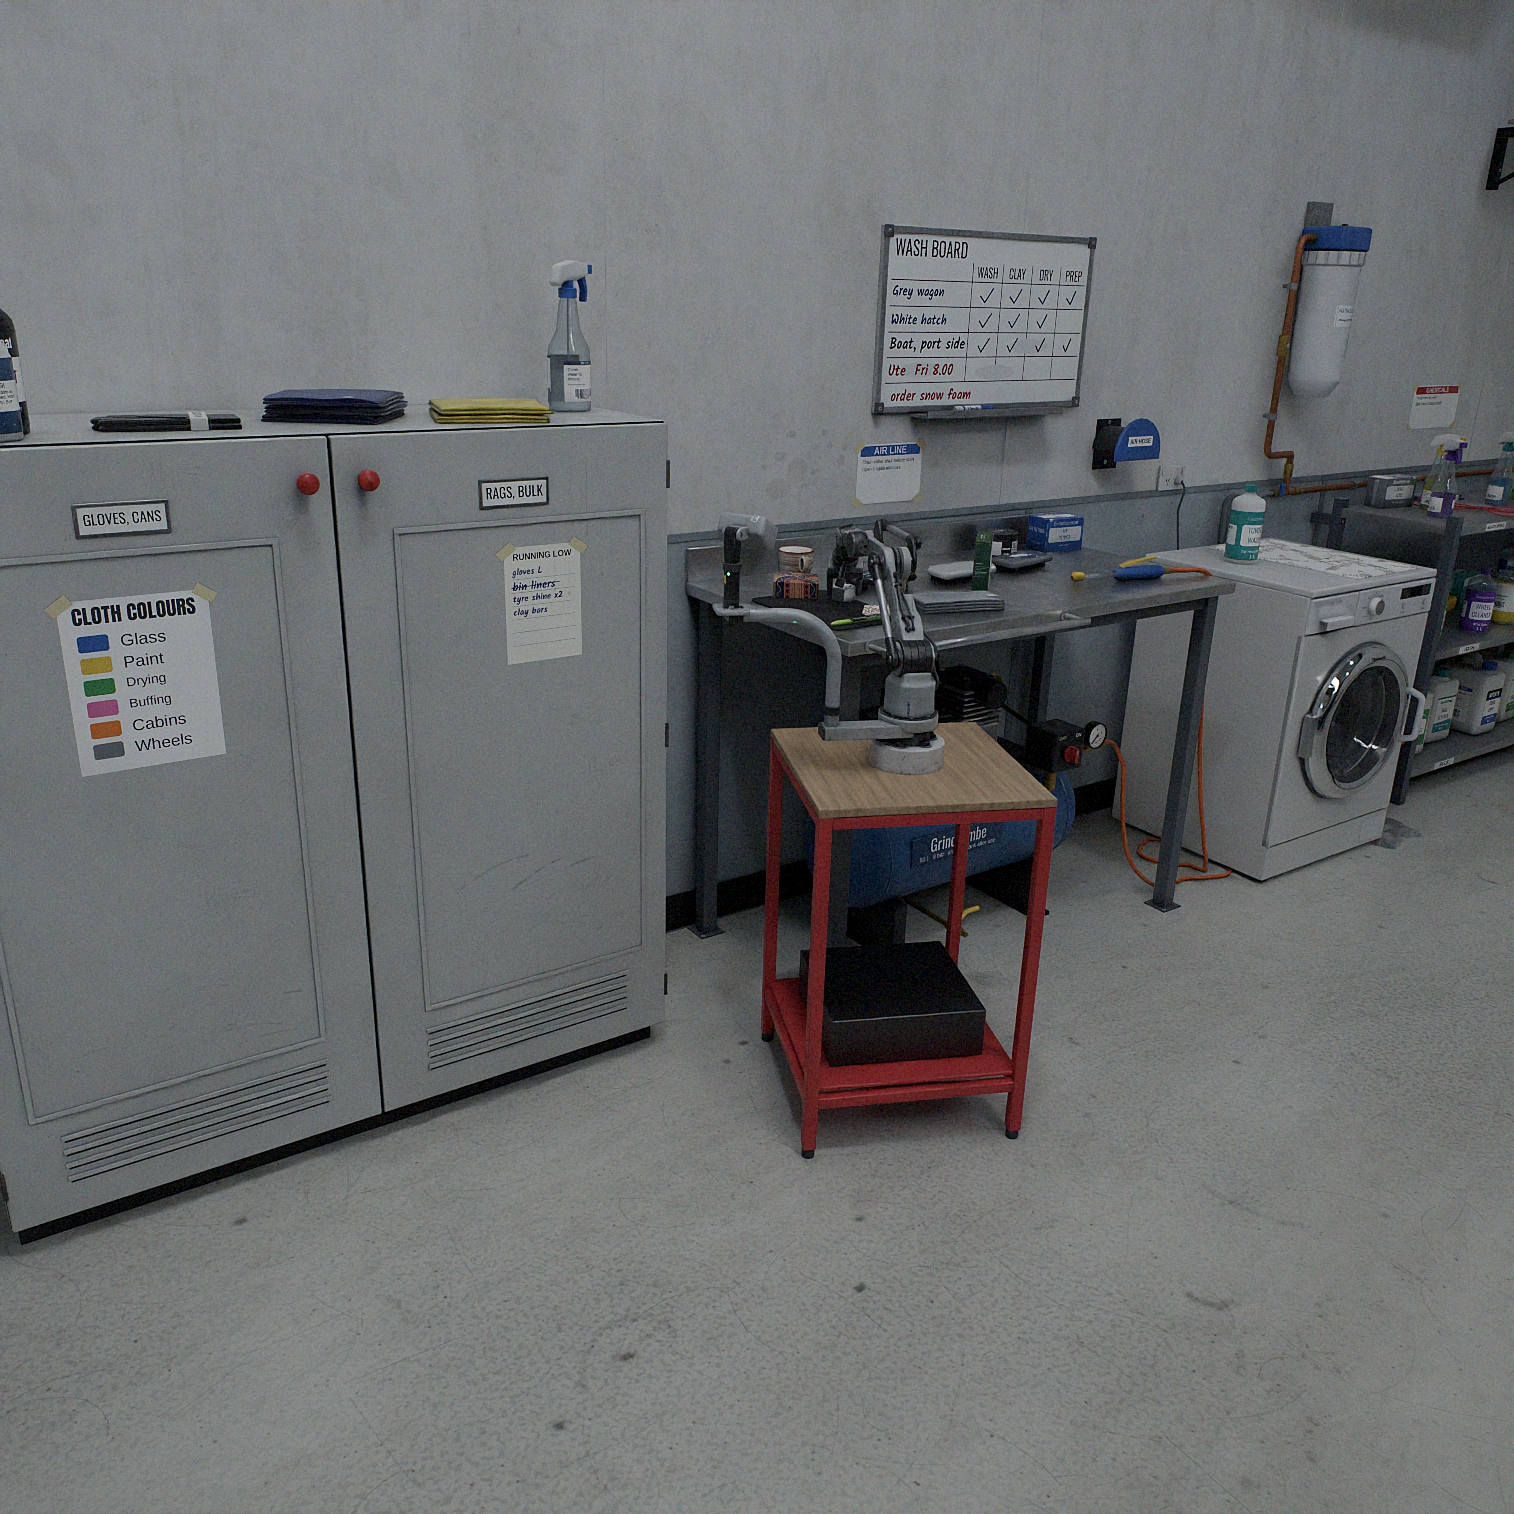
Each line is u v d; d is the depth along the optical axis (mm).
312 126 2316
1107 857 3834
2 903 1971
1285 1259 2248
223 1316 2058
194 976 2174
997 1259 2228
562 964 2597
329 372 2455
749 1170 2433
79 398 2235
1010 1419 1913
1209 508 4060
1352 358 4257
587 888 2578
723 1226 2287
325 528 2080
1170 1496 1797
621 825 2579
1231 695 3649
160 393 2303
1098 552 3539
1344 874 3768
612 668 2461
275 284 2357
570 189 2614
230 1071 2261
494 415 2262
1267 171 3763
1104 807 4197
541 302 2649
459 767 2340
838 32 2851
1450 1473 1846
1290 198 3854
